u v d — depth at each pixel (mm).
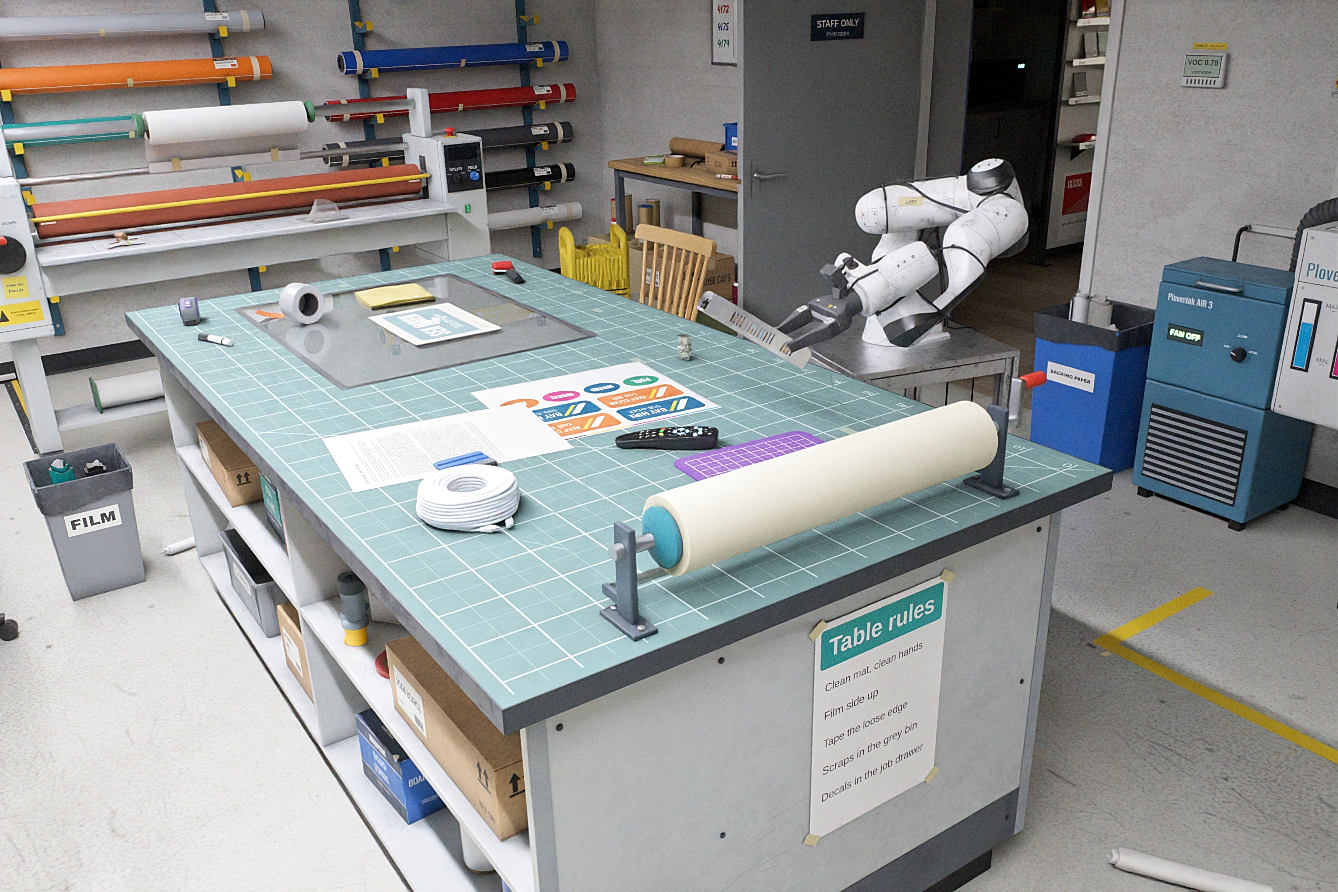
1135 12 3944
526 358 2682
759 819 1781
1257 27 3613
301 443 2199
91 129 4189
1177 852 2340
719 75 5944
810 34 4441
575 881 1586
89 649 3211
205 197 4424
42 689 3027
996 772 2151
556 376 2547
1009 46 8636
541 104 6540
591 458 2085
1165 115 3941
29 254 4006
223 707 2925
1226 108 3757
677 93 6290
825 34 4476
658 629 1513
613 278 4686
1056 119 6968
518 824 1735
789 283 4778
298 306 2992
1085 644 3090
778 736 1745
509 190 6822
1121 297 4256
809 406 2314
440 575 1673
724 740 1676
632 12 6467
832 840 1911
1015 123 8356
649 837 1646
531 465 2061
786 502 1556
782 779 1783
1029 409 4824
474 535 1796
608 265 4661
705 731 1646
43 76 5143
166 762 2717
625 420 2267
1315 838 2367
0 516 4087
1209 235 3910
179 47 5575
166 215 4361
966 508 1838
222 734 2816
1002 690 2075
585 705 1496
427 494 1819
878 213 2630
